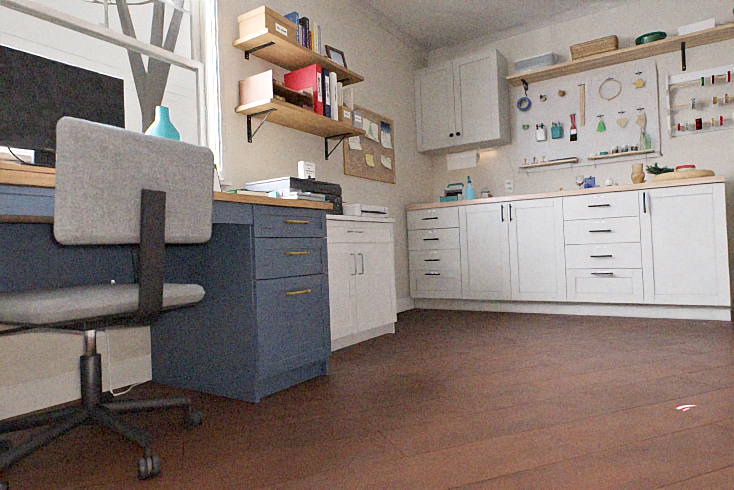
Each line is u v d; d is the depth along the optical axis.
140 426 1.483
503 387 1.738
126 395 1.828
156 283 1.175
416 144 4.338
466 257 3.784
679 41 3.328
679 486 0.998
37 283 1.645
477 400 1.604
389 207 3.877
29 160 1.686
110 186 1.077
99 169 1.052
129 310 1.195
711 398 1.532
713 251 2.909
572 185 3.900
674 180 2.989
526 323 3.111
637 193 3.124
